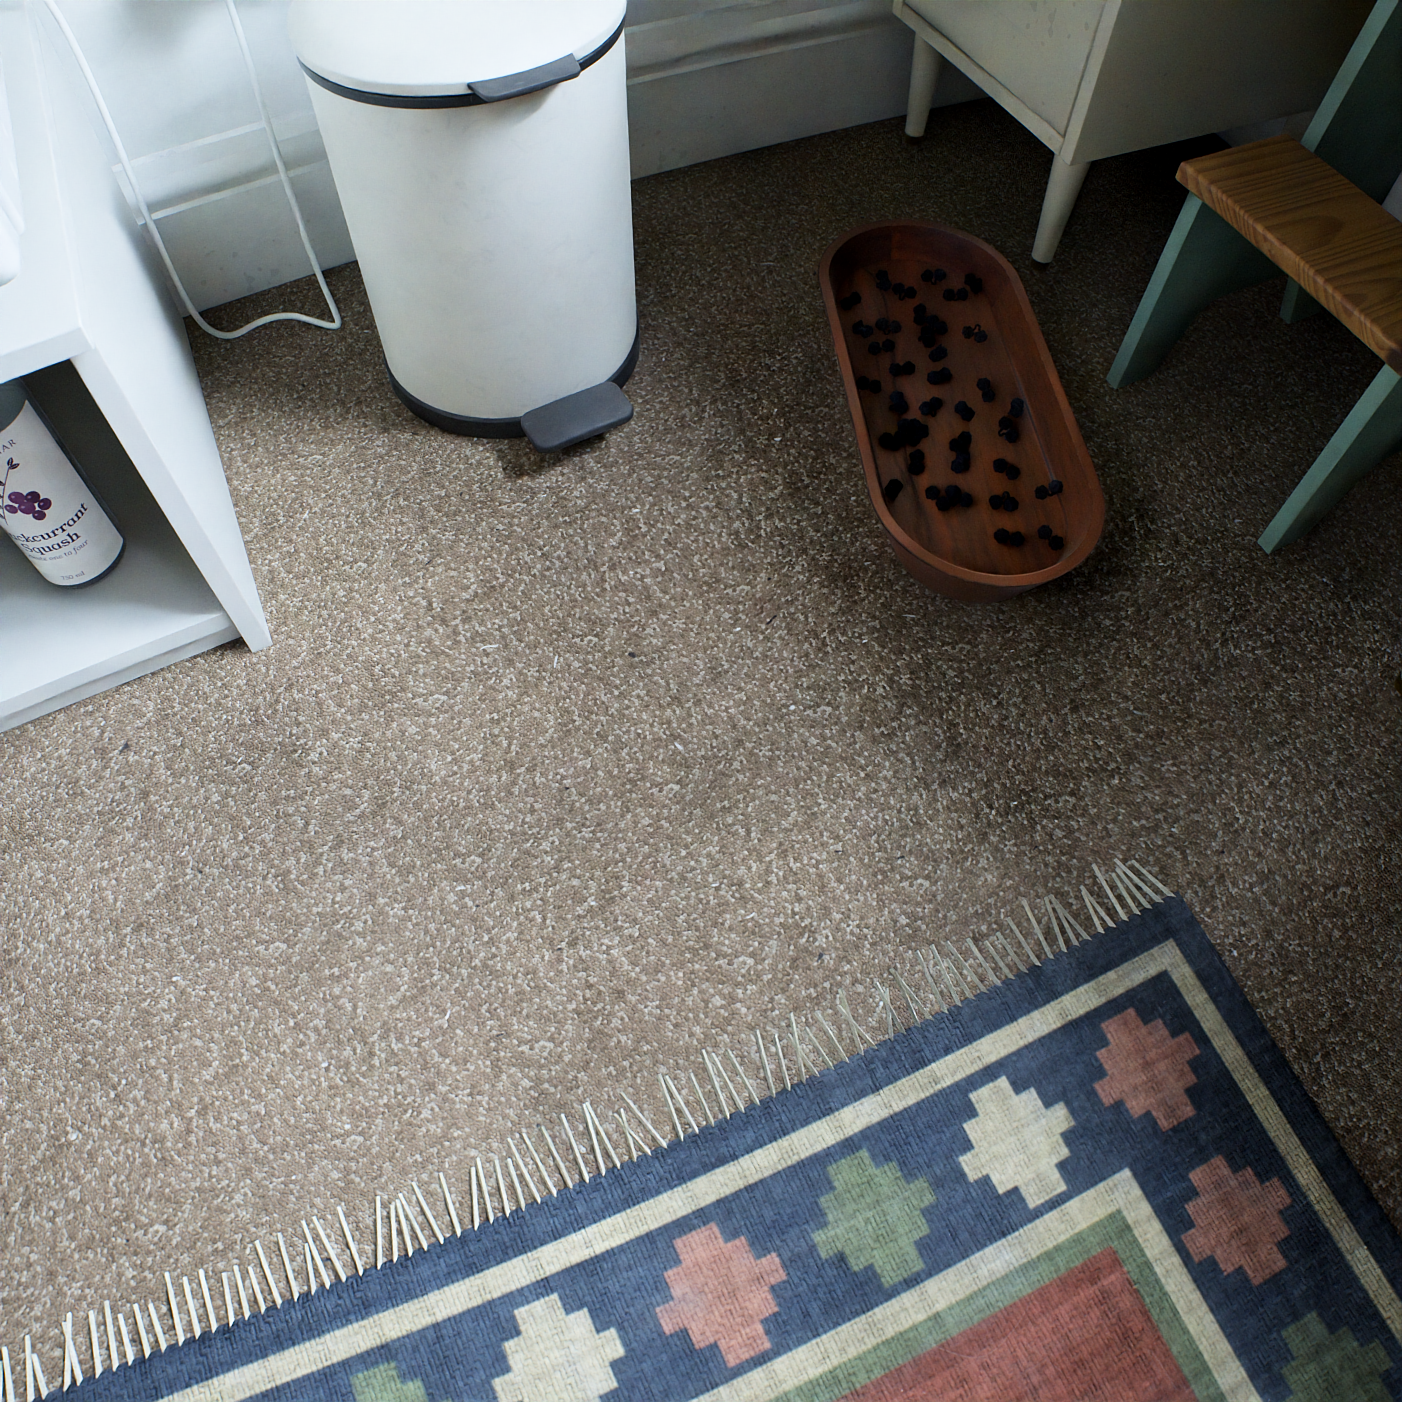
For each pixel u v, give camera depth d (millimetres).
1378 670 844
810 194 1140
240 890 740
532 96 676
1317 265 738
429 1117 667
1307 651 852
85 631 782
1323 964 720
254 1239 626
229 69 876
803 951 726
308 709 813
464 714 812
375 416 965
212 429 958
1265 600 877
